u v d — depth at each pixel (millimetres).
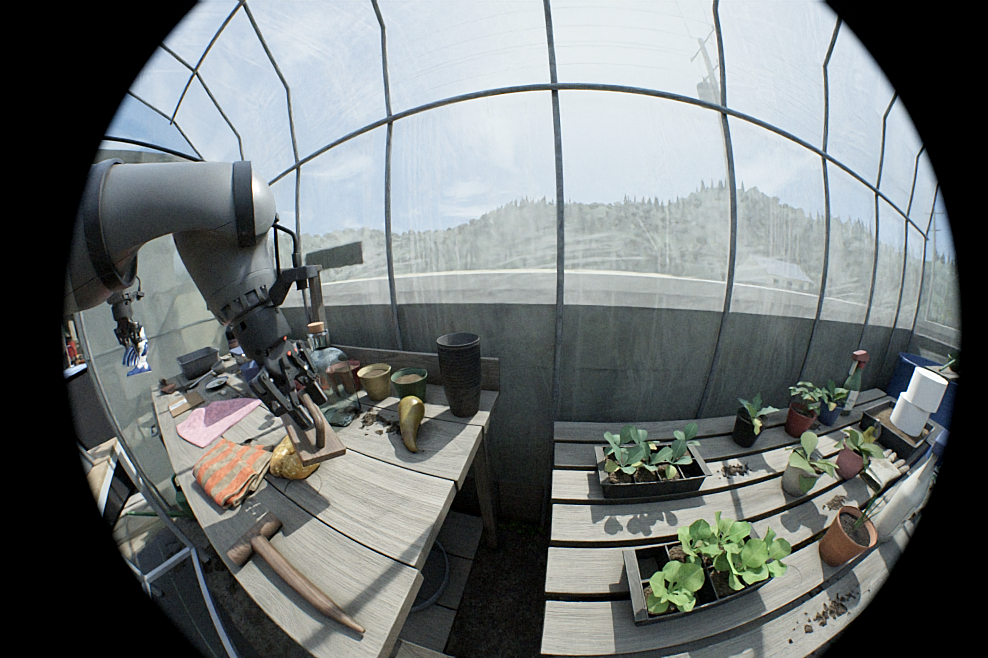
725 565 137
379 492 282
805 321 509
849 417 285
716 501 279
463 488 893
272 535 156
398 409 434
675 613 117
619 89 381
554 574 226
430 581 483
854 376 285
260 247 185
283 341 243
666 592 137
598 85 385
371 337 835
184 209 74
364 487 285
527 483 827
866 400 293
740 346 600
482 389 617
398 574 168
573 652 117
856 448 148
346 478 294
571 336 700
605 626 143
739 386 632
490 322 733
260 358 192
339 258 689
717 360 539
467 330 753
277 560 118
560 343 610
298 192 624
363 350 662
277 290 205
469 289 707
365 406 510
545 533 828
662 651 209
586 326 685
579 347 705
